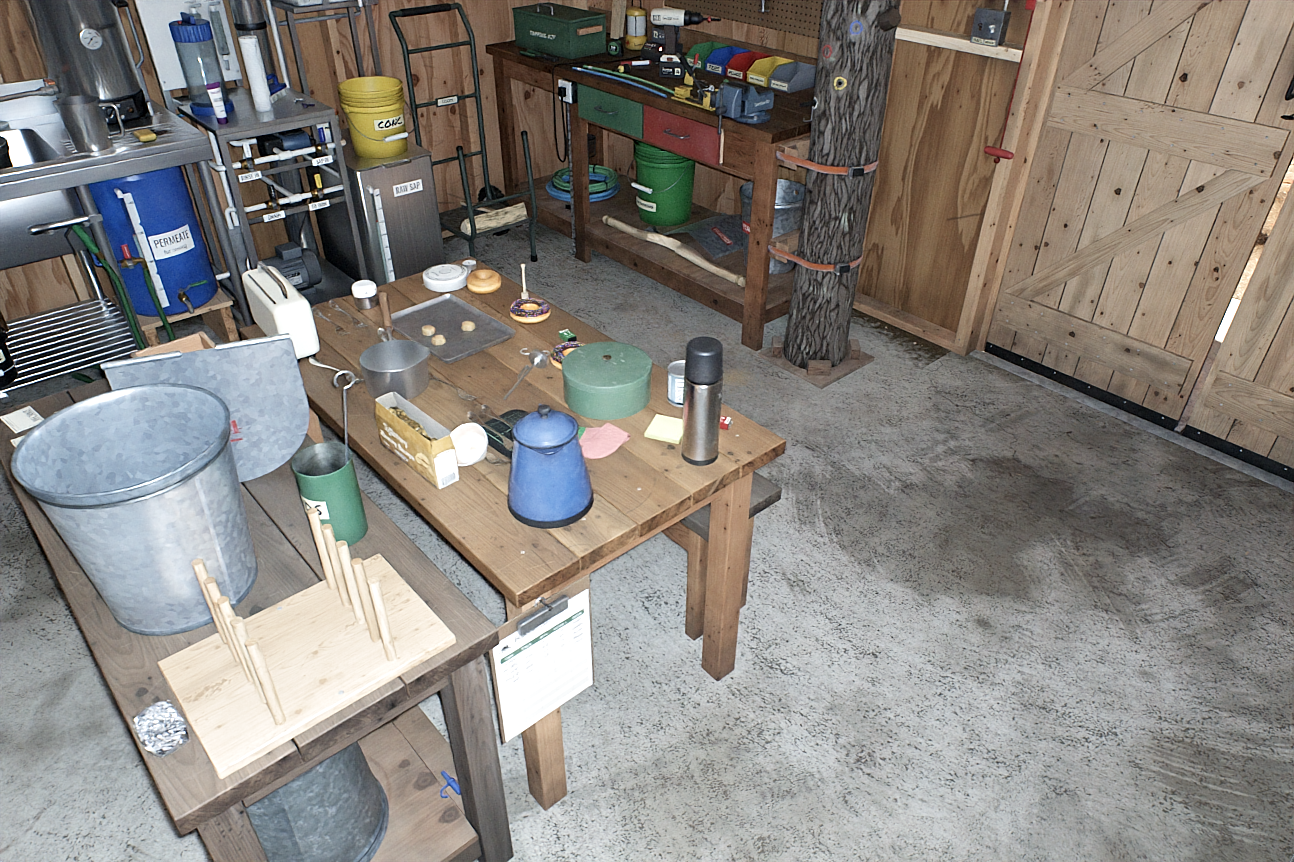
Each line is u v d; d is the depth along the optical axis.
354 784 1.667
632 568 2.624
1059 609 2.503
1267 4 2.549
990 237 3.358
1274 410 2.923
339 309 2.334
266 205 3.339
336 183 3.715
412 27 4.106
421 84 4.255
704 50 3.980
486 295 2.417
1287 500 2.906
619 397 1.900
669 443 1.861
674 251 4.008
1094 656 2.365
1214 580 2.602
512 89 4.593
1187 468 3.042
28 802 2.003
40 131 3.080
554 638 1.700
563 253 4.467
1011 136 3.149
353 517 1.617
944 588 2.566
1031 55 2.993
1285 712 2.225
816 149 3.076
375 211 3.661
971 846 1.931
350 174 3.570
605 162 5.052
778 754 2.113
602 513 1.675
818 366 3.462
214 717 1.310
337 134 3.397
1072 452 3.113
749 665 2.331
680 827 1.961
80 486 1.465
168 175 3.211
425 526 2.771
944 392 3.427
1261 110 2.654
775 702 2.235
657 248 4.034
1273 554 2.695
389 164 3.608
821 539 2.734
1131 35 2.819
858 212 3.182
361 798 1.696
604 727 2.171
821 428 3.223
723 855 1.909
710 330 3.821
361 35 3.969
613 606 2.499
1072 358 3.404
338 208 3.805
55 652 2.353
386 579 1.545
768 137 3.146
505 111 4.390
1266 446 3.002
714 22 4.086
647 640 2.398
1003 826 1.969
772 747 2.128
